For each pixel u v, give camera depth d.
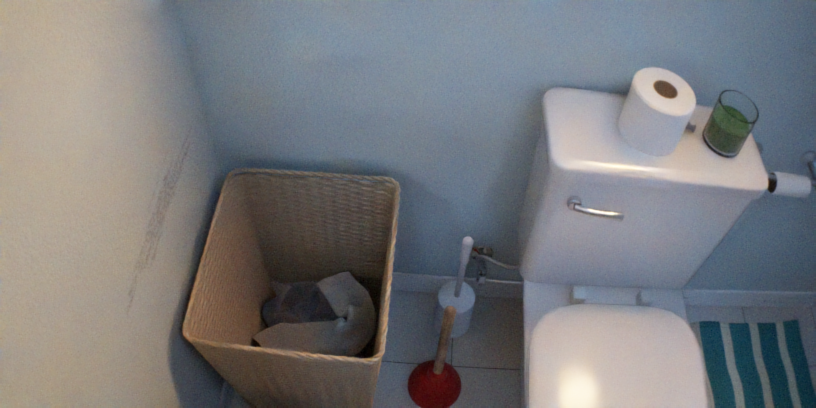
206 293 1.124
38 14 0.579
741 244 1.361
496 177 1.262
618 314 1.112
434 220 1.403
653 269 1.129
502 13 0.936
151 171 0.954
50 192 0.654
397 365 1.531
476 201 1.332
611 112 0.978
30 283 0.617
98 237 0.786
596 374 1.037
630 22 0.910
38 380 0.628
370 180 1.233
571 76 1.022
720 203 0.938
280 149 1.256
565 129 0.951
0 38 0.517
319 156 1.263
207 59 1.071
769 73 0.934
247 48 1.045
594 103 0.990
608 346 1.070
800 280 1.473
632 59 0.971
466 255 1.322
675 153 0.923
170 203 1.046
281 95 1.132
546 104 0.992
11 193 0.572
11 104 0.555
